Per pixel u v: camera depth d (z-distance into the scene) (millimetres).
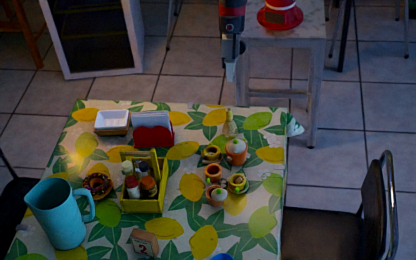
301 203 2587
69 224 1532
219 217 1650
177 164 1813
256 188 1719
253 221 1632
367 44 3408
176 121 1958
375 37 3452
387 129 2885
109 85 3303
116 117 1956
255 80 3240
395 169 2691
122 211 1692
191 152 1847
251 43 2391
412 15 3516
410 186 2612
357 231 1925
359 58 3317
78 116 2014
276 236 1589
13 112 3191
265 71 3293
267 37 2357
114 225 1657
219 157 1811
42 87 3335
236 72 2515
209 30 3633
